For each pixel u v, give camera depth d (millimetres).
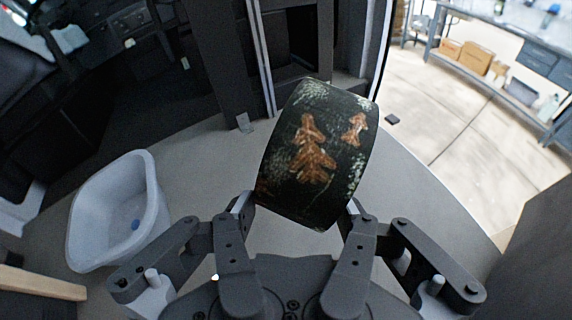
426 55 1928
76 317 226
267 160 108
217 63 418
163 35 1034
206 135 584
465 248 256
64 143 520
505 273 137
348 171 96
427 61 2063
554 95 719
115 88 1064
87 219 342
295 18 797
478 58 1343
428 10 2058
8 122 326
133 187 444
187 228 85
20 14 504
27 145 407
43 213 456
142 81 1070
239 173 471
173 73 1031
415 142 1202
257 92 537
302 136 102
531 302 69
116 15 774
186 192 453
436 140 1181
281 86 551
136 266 55
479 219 744
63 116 464
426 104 1460
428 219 320
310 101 108
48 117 437
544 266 82
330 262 63
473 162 993
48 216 444
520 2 696
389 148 456
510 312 83
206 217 403
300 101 108
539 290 70
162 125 668
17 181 436
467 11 1105
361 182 407
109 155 612
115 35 853
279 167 106
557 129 737
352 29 624
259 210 400
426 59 1960
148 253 64
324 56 537
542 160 794
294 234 357
